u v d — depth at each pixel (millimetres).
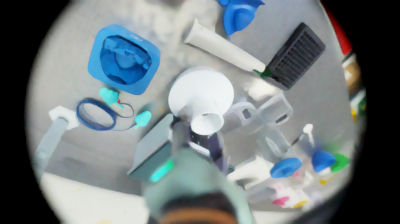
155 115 348
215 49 231
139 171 314
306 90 352
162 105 331
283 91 346
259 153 530
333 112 429
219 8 217
